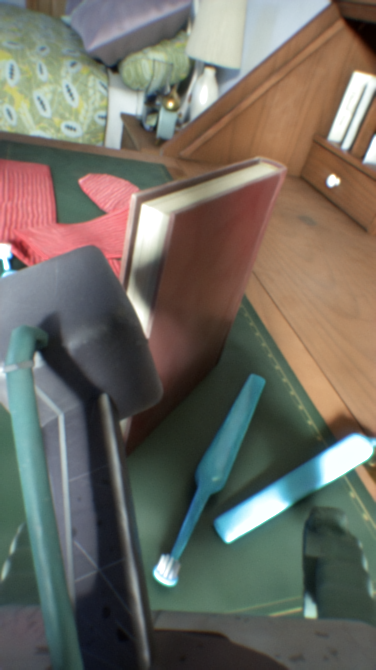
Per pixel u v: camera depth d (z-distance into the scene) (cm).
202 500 22.2
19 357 5.1
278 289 45.5
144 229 17.1
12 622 8.6
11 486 22.2
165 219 16.4
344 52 71.8
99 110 160.9
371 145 66.5
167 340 21.3
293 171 82.8
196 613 9.2
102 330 6.3
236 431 26.5
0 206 45.3
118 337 6.4
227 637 8.2
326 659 7.8
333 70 73.1
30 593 12.6
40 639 8.1
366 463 28.9
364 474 28.1
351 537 17.8
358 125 72.1
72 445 6.7
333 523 17.7
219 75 172.1
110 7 157.7
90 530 6.3
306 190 77.4
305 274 49.9
